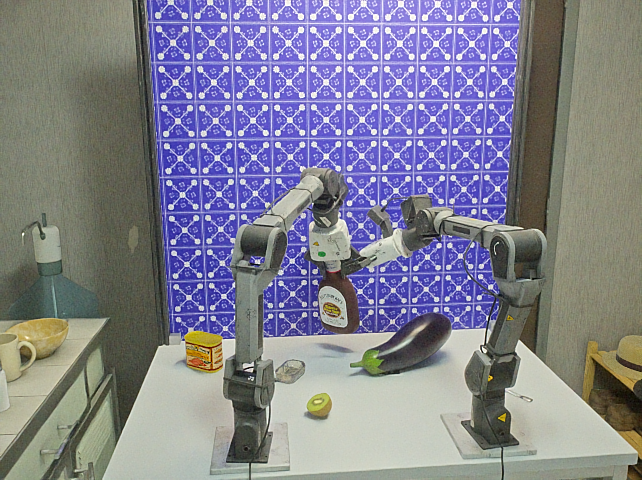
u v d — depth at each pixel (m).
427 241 1.347
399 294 1.703
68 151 1.949
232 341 1.669
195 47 1.489
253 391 1.083
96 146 1.952
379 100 1.565
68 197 1.985
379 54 1.536
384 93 1.561
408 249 1.403
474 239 1.095
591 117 2.048
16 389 1.304
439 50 1.548
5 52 1.863
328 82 1.541
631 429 2.042
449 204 1.652
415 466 1.099
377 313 1.711
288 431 1.216
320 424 1.241
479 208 1.664
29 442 1.180
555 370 2.277
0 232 1.997
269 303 1.671
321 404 1.253
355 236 1.648
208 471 1.086
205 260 1.624
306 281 1.666
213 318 1.666
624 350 2.065
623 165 2.098
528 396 1.354
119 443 1.176
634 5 1.967
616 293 2.217
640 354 2.018
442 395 1.360
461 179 1.638
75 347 1.524
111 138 1.949
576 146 2.069
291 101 1.543
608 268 2.190
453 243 1.681
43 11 1.842
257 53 1.507
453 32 1.541
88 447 1.545
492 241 1.051
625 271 2.198
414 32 1.531
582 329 2.243
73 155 1.954
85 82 1.901
